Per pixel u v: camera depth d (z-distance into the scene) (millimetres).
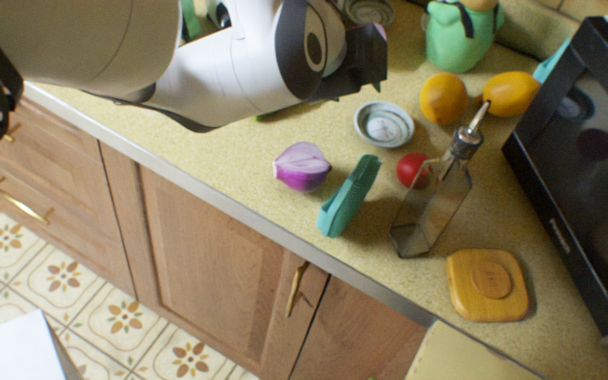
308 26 567
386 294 767
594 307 746
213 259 1084
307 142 805
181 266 1194
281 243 817
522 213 858
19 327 809
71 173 1153
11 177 1367
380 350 988
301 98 579
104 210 1196
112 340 1585
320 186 839
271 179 835
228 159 846
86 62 343
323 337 1073
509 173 899
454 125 943
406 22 1079
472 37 940
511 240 827
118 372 1538
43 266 1681
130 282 1453
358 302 907
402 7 1104
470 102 979
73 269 1688
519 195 877
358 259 778
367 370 1076
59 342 910
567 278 803
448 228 825
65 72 342
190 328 1463
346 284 887
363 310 918
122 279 1470
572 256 776
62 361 911
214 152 850
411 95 969
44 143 1114
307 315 1040
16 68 316
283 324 1127
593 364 732
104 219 1233
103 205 1179
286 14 558
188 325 1454
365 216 819
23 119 1087
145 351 1580
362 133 876
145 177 1002
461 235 821
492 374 709
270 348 1262
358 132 878
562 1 995
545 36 1031
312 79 573
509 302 755
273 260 968
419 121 938
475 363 715
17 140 1181
